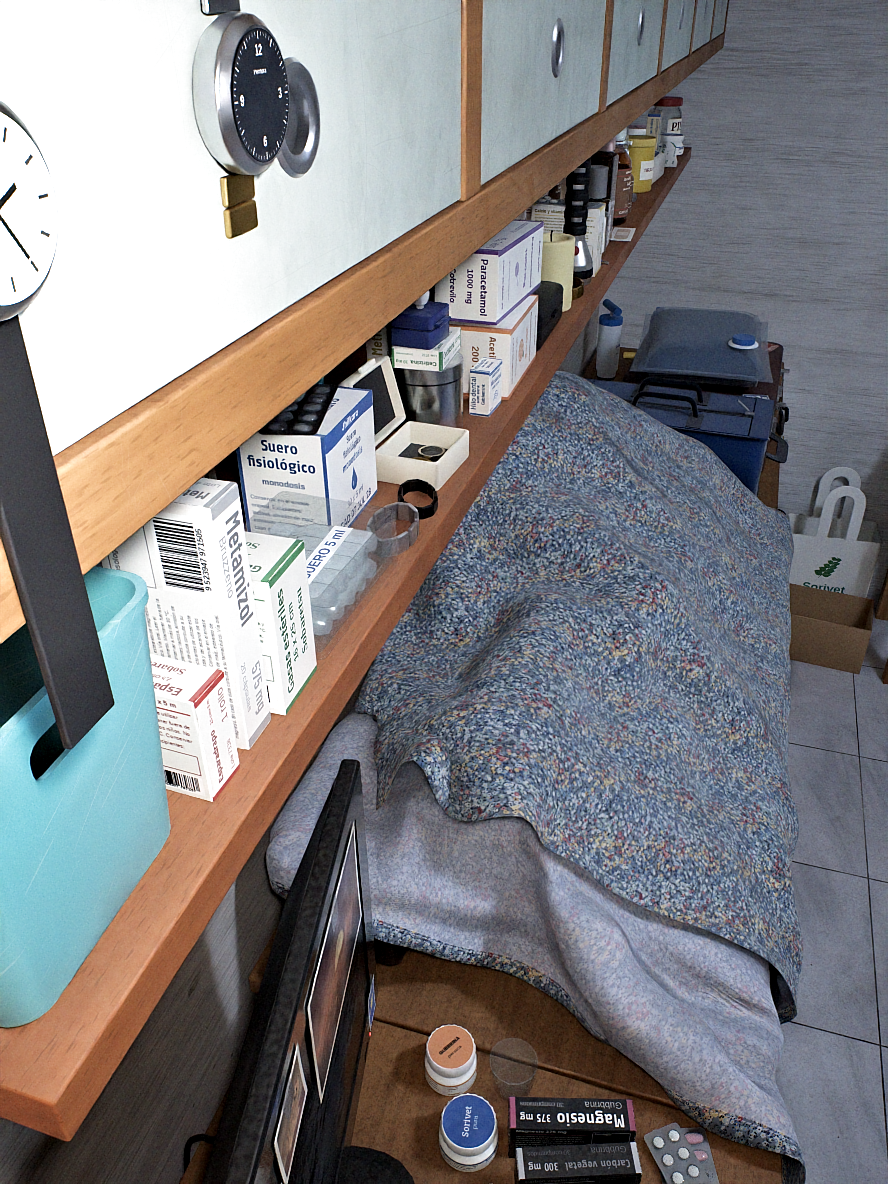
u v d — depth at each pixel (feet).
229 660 1.374
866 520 9.082
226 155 0.766
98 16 0.632
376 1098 2.902
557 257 3.294
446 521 2.129
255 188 0.863
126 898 1.211
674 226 8.219
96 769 1.077
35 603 0.644
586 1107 2.707
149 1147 2.848
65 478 0.666
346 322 1.093
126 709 1.117
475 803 2.964
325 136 0.980
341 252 1.064
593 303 3.651
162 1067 2.846
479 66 1.418
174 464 0.797
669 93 7.698
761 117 7.590
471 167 1.460
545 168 1.935
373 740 3.503
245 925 3.271
